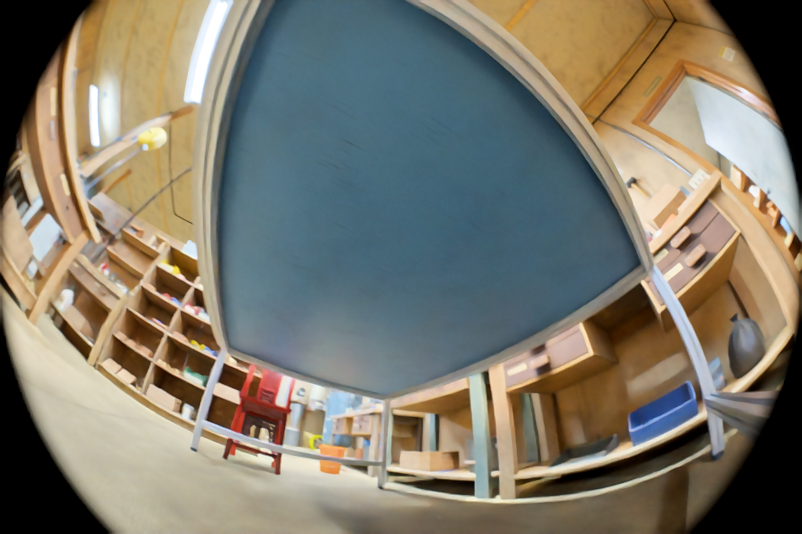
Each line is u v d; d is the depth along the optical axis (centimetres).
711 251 35.5
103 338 93.9
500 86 30.4
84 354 80.4
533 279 63.1
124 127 171.7
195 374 164.1
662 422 35.2
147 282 164.6
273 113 34.5
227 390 159.9
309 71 29.7
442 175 43.2
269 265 63.6
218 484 43.4
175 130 203.1
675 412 32.2
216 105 29.2
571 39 130.7
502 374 111.2
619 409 79.1
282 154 40.5
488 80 30.0
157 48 109.6
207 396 96.3
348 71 30.2
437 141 38.5
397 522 50.3
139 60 107.7
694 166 67.7
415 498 88.4
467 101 33.0
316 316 82.0
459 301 71.3
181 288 201.0
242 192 46.4
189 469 42.3
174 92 165.0
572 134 31.4
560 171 39.8
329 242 56.4
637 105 114.8
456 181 43.9
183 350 178.6
